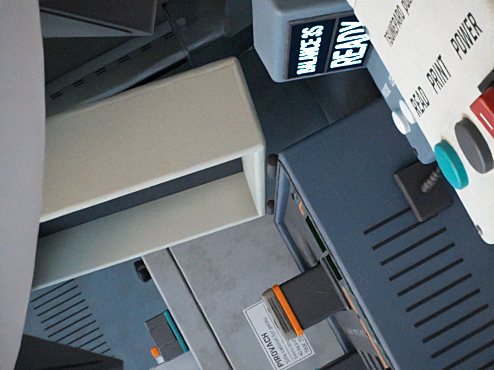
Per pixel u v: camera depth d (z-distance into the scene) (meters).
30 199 0.067
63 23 0.093
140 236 1.306
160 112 0.789
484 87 0.314
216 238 1.361
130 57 1.220
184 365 1.474
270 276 1.353
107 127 0.789
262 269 1.354
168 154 0.785
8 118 0.063
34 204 0.067
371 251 0.771
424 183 0.760
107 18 0.091
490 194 0.378
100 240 1.306
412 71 0.397
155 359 1.701
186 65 1.395
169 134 0.787
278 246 1.358
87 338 1.707
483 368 0.757
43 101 0.069
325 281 1.064
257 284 1.352
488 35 0.292
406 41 0.383
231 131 0.786
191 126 0.787
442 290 0.766
